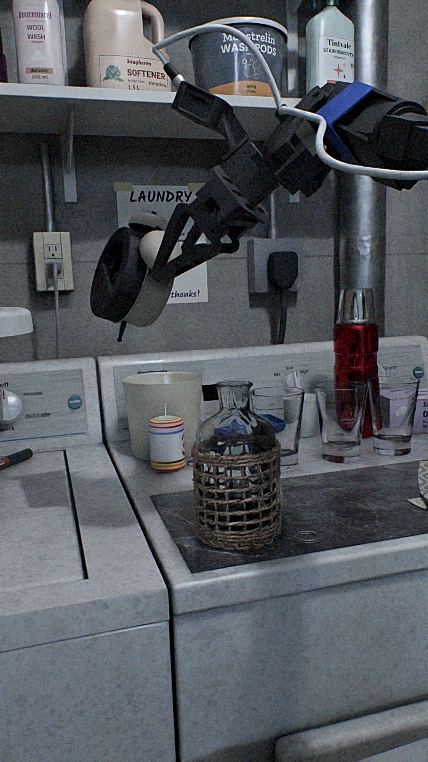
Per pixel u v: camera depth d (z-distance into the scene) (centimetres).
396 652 60.2
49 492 77.3
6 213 119.0
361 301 94.9
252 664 55.7
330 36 110.1
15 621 48.5
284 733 57.9
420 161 41.9
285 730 57.8
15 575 54.9
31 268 121.8
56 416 101.1
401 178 38.6
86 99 95.3
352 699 59.5
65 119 105.8
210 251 53.0
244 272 134.5
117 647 51.3
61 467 88.2
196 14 123.6
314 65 111.1
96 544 61.1
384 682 60.3
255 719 56.7
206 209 52.1
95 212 123.7
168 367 107.7
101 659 51.0
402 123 40.9
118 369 105.4
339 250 135.5
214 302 133.6
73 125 101.8
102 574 54.6
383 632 59.4
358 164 50.4
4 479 83.5
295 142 52.1
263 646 55.8
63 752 51.3
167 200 127.3
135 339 129.9
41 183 120.0
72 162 119.9
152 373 98.7
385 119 42.6
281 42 106.7
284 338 139.6
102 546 60.6
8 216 119.2
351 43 112.6
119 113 103.4
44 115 103.0
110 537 62.7
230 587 53.5
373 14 122.8
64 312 124.9
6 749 49.9
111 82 102.3
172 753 54.3
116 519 67.6
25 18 95.7
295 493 73.4
